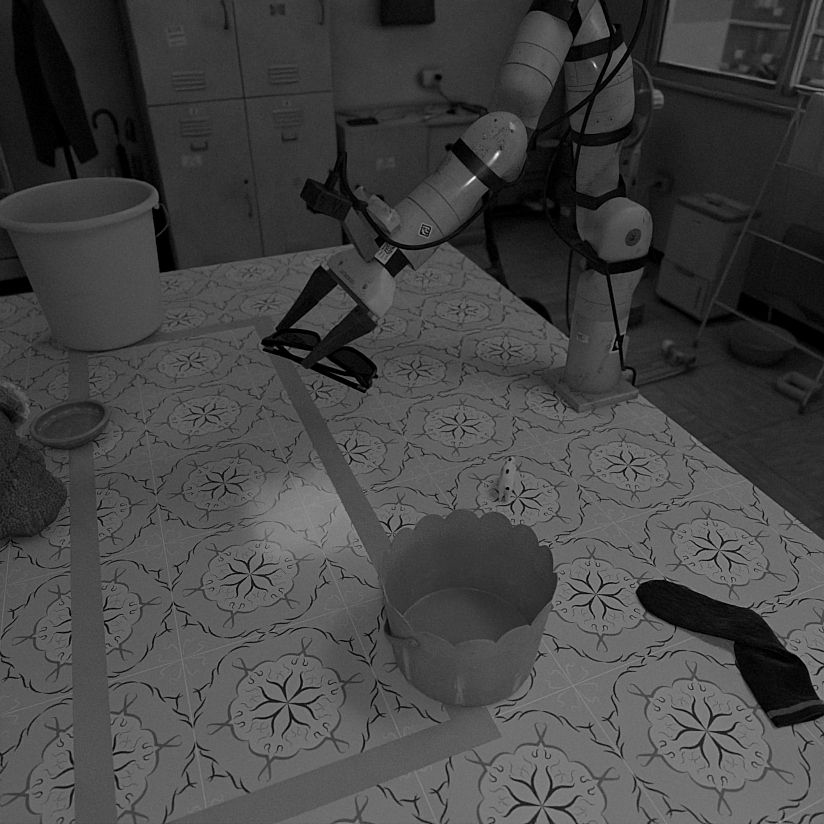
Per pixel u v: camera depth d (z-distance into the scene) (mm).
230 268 1726
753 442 2535
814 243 2826
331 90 3351
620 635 805
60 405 1164
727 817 635
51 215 1401
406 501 1002
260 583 874
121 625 819
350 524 962
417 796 653
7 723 715
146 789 659
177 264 3510
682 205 3227
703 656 781
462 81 4053
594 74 911
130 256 1295
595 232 1060
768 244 3236
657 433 1138
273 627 817
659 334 3239
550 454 1092
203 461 1081
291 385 1266
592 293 1110
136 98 3422
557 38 799
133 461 1081
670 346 2994
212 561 905
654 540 934
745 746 692
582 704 732
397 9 3592
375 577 882
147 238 1327
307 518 973
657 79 3581
